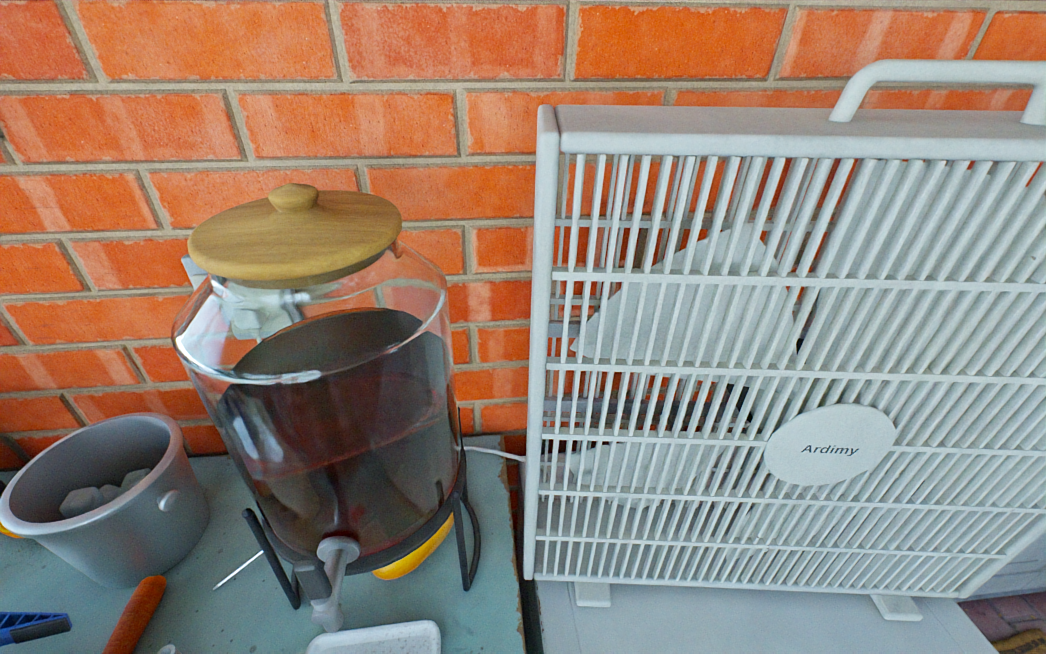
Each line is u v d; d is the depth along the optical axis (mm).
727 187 256
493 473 620
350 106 419
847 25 425
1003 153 239
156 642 449
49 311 500
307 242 267
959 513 417
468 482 607
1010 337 309
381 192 466
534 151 459
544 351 326
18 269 470
